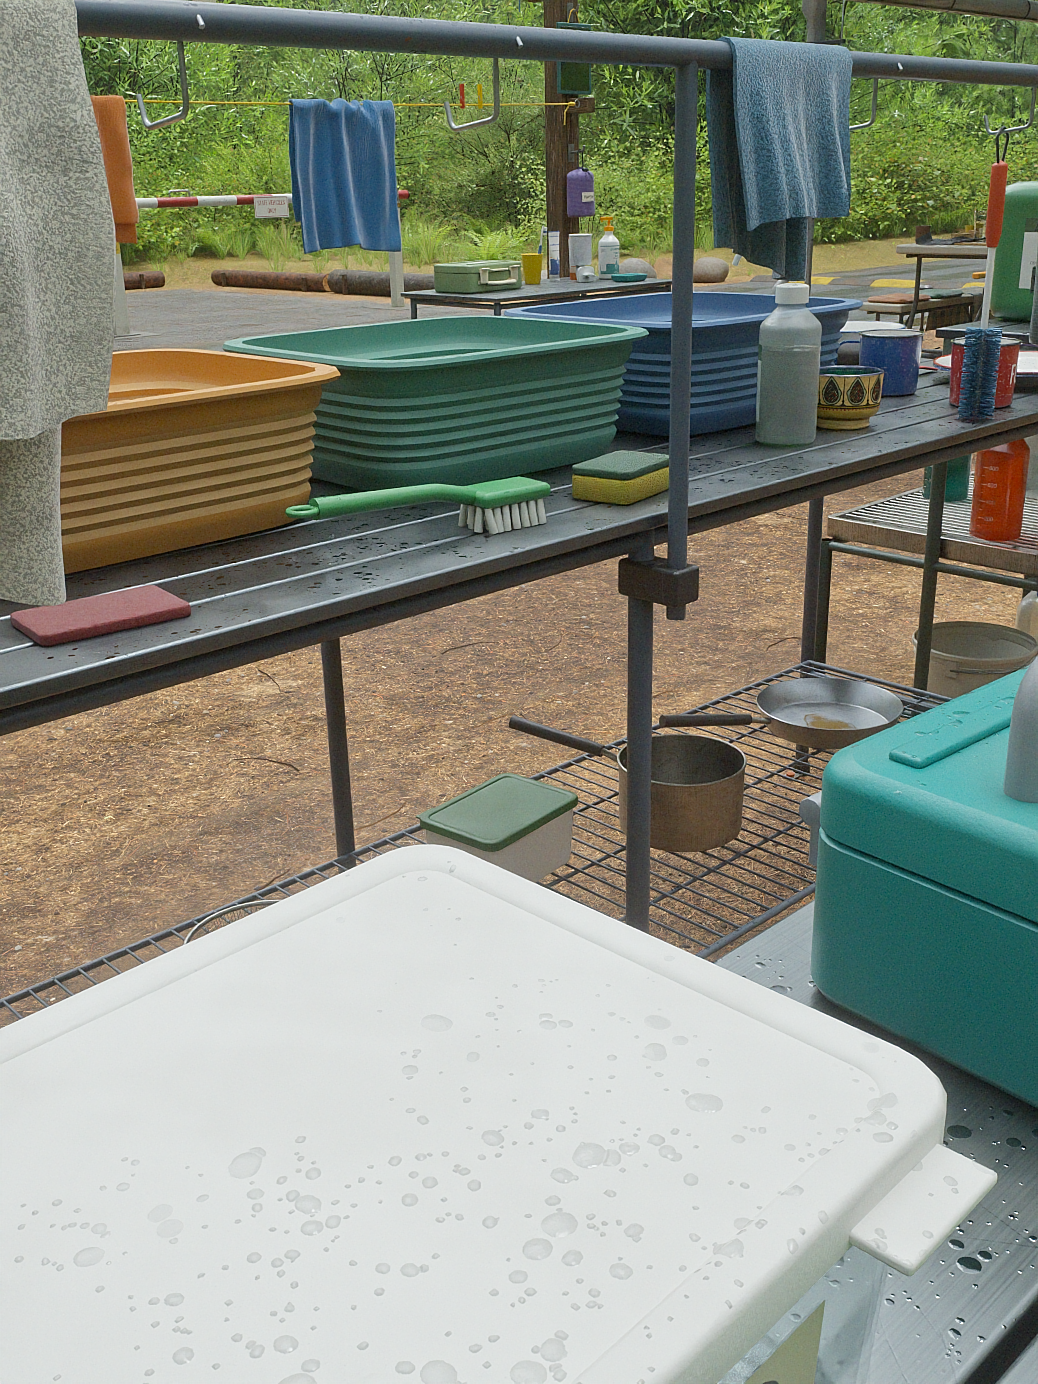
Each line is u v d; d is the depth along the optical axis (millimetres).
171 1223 231
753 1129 250
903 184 18701
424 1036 280
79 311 771
